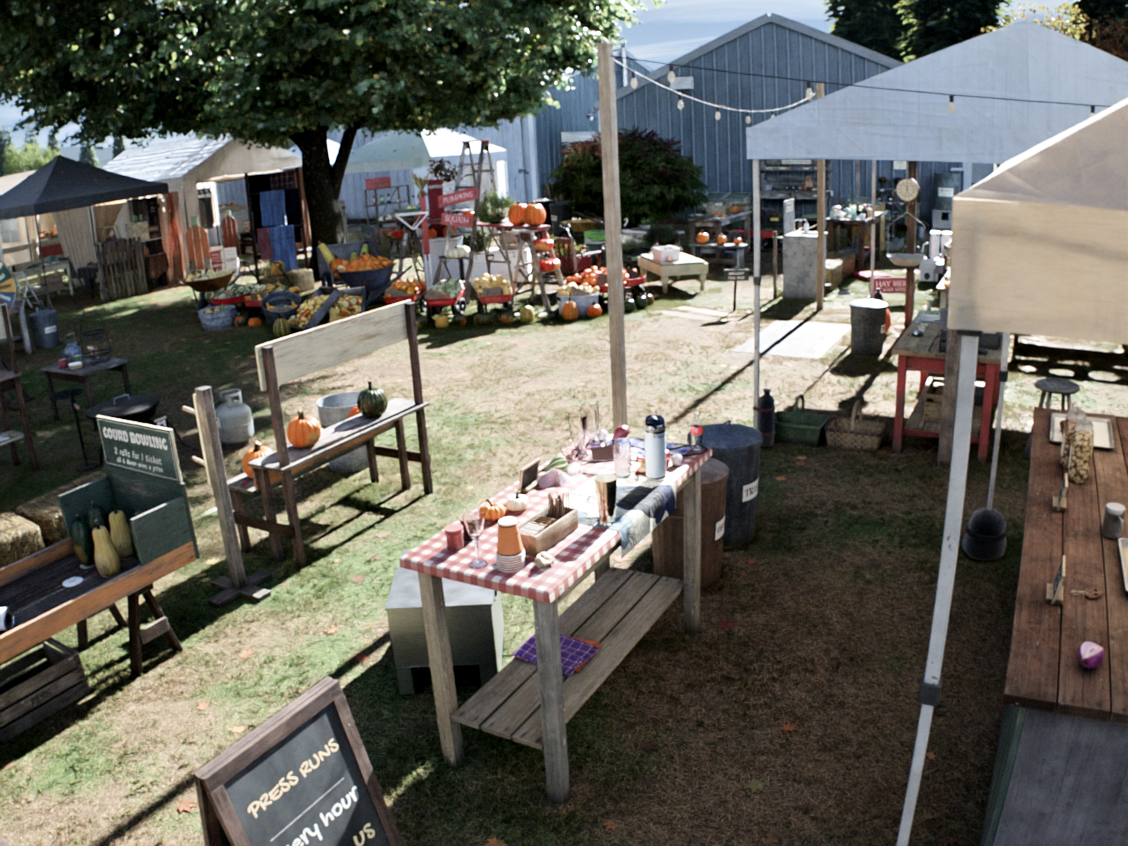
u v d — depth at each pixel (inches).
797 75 768.07
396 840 97.88
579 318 438.76
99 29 469.71
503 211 483.91
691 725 134.86
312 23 399.78
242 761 81.98
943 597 71.46
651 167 723.06
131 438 159.69
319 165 617.71
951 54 195.67
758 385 248.96
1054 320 60.04
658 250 499.46
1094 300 57.99
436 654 122.31
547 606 109.55
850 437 245.00
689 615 159.66
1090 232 56.75
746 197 797.43
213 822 82.36
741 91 798.20
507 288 444.80
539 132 965.62
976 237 61.03
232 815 79.91
